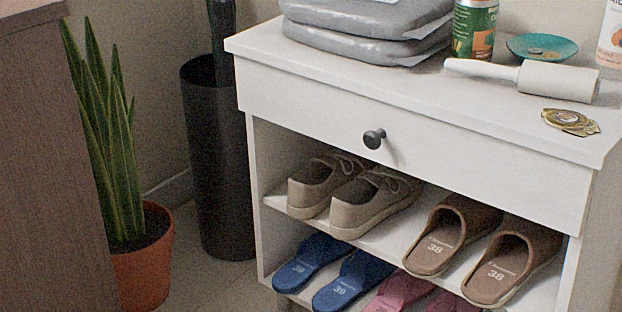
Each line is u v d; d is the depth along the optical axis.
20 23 0.967
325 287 1.494
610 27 1.042
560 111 0.982
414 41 1.125
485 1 1.055
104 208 1.479
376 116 1.111
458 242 1.266
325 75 1.129
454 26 1.097
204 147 1.588
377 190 1.417
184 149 1.911
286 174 1.488
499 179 1.014
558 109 0.989
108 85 1.429
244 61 1.254
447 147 1.048
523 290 1.190
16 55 0.990
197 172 1.650
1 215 1.053
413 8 1.117
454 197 1.319
